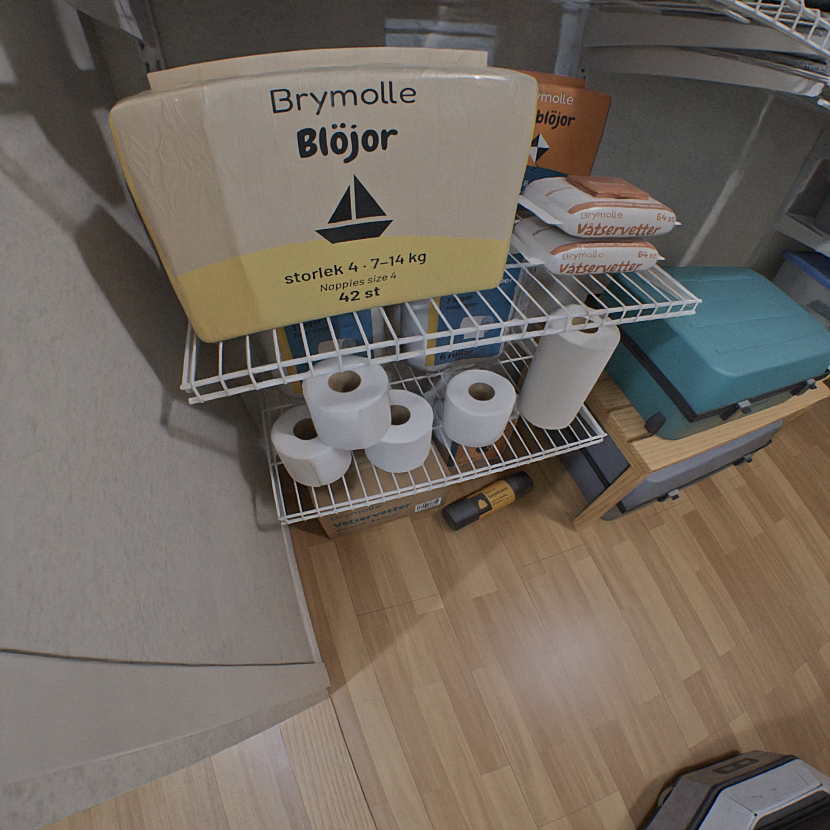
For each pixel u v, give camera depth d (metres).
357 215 0.280
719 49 0.284
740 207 0.790
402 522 1.002
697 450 0.689
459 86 0.214
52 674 0.130
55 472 0.203
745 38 0.229
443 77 0.208
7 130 0.162
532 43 0.414
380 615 0.852
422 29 0.375
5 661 0.108
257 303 0.317
